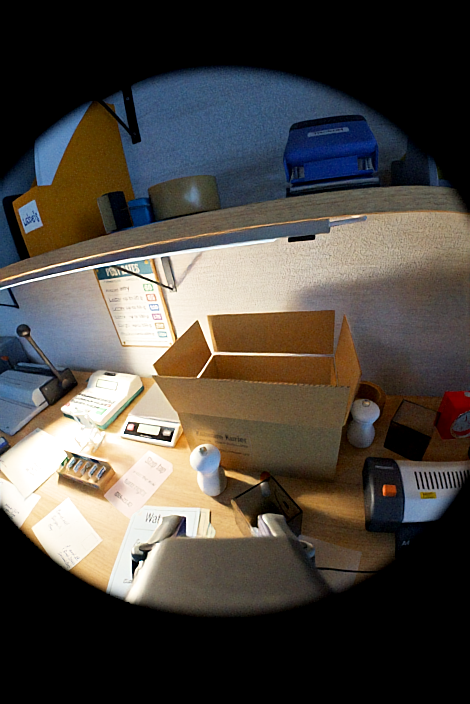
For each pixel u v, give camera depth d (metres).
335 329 0.578
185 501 0.442
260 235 0.266
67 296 0.821
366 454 0.463
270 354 0.671
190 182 0.312
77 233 0.415
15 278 0.440
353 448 0.481
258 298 0.603
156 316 0.724
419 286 0.471
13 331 1.070
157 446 0.576
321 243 0.498
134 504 0.447
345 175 0.250
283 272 0.553
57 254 0.351
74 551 0.364
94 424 0.597
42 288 0.847
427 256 0.439
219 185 0.504
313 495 0.413
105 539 0.388
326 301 0.553
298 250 0.519
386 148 0.375
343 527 0.353
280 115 0.404
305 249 0.514
